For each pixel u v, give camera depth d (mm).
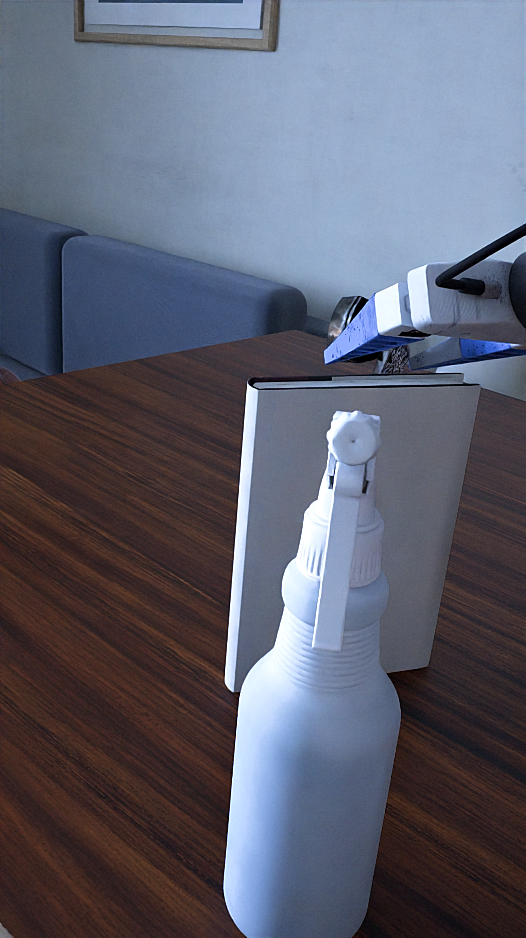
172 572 731
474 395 553
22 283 2345
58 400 1092
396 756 548
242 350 1371
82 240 2163
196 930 424
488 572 777
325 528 343
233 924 428
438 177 1807
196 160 2276
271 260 2179
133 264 2020
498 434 1112
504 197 1718
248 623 572
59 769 514
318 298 2104
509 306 526
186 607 684
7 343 2474
